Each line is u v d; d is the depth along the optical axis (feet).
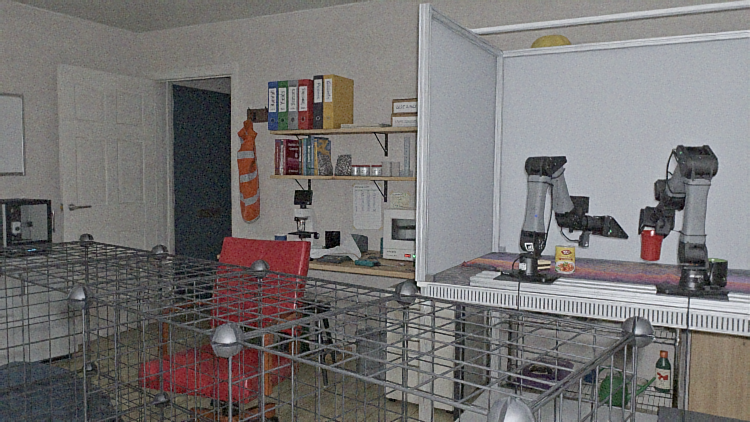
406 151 12.301
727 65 8.051
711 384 9.060
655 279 7.244
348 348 13.401
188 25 15.233
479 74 8.705
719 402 9.024
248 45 14.474
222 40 14.838
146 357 13.376
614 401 9.675
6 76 13.153
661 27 10.331
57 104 14.233
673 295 5.739
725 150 8.116
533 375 10.414
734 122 8.050
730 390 8.948
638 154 8.622
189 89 17.938
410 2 12.462
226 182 19.533
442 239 7.673
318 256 11.847
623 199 8.749
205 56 15.122
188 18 14.524
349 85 13.010
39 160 13.896
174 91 17.424
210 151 18.826
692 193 5.795
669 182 6.418
